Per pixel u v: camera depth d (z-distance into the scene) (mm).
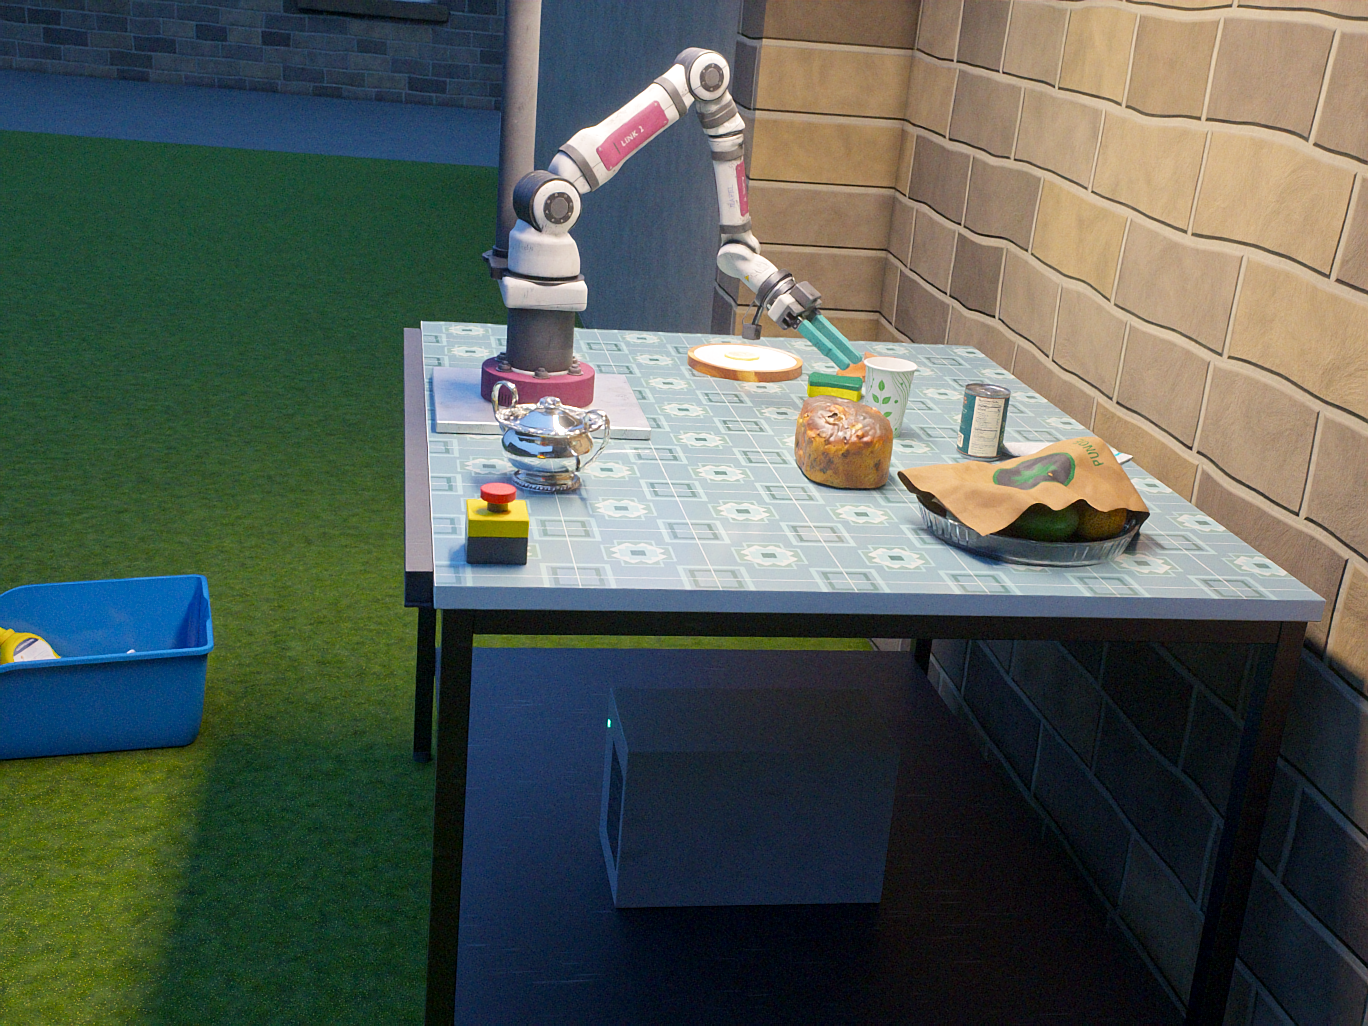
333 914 2670
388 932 2635
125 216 8379
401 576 4076
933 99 3564
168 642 3391
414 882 2777
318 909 2681
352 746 3214
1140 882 2516
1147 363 2528
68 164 9786
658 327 5031
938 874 2502
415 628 3779
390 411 5460
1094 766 2680
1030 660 2950
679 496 2106
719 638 3874
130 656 3013
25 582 3850
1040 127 2972
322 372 5856
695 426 2427
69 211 8362
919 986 2225
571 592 1777
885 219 3842
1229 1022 2257
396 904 2711
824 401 2258
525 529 1813
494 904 2321
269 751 3169
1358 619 1977
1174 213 2458
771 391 2665
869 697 3085
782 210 3793
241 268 7436
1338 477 2024
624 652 3184
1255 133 2240
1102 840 2647
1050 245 2909
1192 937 2357
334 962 2550
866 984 2218
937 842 2593
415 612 3868
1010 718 3037
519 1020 2081
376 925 2651
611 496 2082
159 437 4976
